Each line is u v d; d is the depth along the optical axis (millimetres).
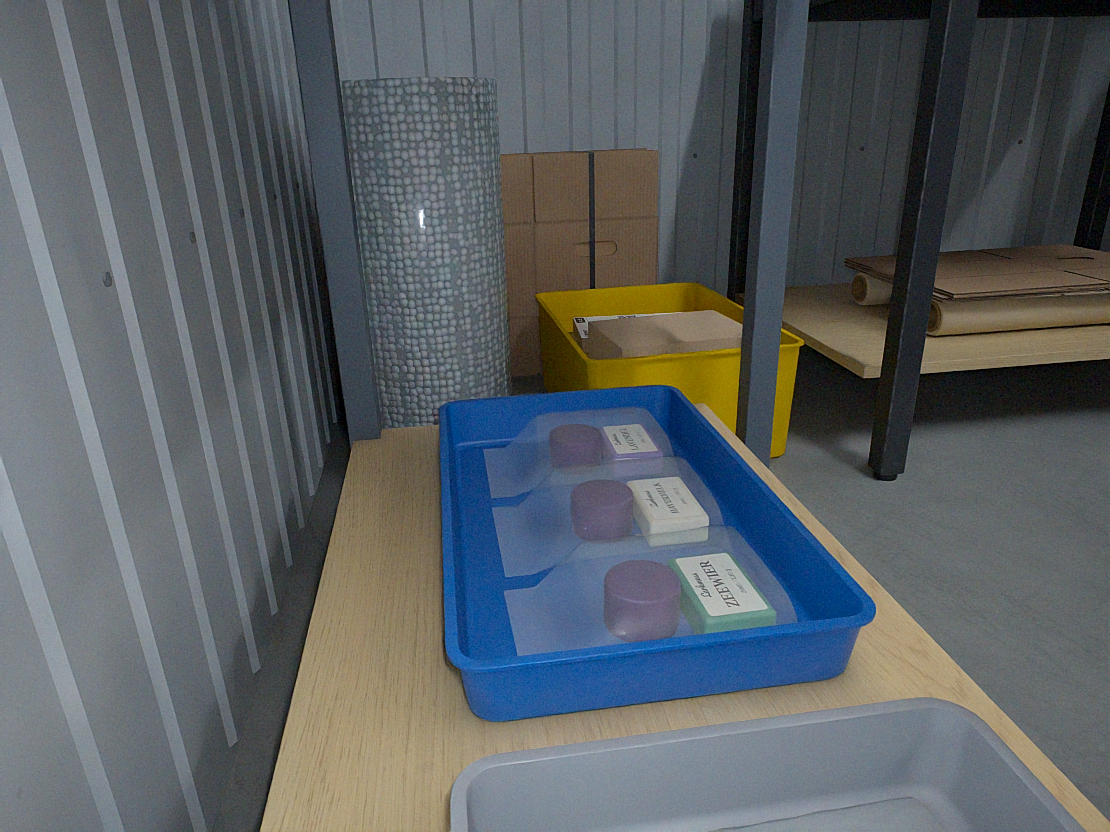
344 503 822
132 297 542
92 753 438
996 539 1010
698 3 1591
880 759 443
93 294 495
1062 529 1028
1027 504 1095
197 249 714
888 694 530
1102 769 659
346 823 446
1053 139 1808
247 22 994
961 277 1373
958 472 1196
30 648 392
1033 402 1463
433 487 851
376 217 1061
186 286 658
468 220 1087
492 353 1186
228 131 857
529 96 1605
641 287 1617
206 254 725
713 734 423
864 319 1460
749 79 1538
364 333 934
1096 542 996
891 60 1683
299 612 909
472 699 508
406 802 459
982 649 808
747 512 724
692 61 1631
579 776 417
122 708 488
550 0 1550
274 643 856
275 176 1074
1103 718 713
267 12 1099
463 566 687
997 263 1479
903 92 1718
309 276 1265
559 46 1584
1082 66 1750
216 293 742
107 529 488
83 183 494
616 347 1202
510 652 580
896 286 1085
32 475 397
